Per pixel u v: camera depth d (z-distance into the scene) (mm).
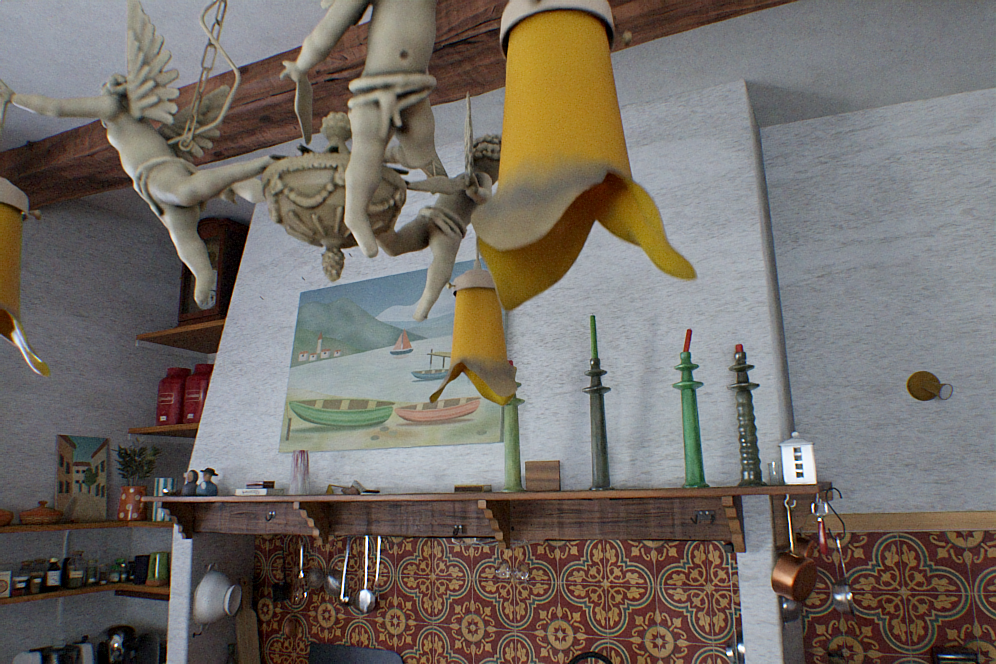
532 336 2513
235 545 3384
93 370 3818
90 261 3874
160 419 3862
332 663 3220
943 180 2449
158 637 3421
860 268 2526
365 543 3207
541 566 2865
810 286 2596
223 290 3889
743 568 1961
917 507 2304
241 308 3300
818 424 2496
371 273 2979
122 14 2150
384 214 640
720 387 2145
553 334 2476
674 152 2486
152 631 3698
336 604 3294
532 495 2086
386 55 490
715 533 2006
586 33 379
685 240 2357
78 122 2879
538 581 2860
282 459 2876
